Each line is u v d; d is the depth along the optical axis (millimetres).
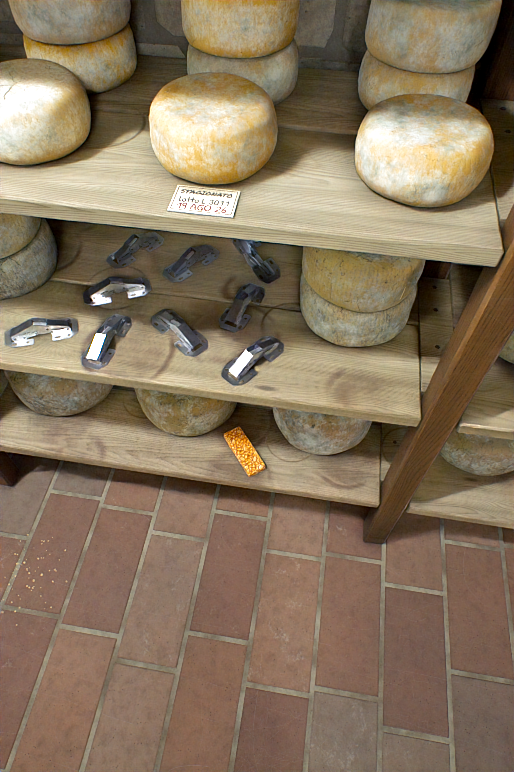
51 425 1218
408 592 1239
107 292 978
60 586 1240
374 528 1221
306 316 919
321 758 1052
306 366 896
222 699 1110
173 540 1307
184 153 582
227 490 1385
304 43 786
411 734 1078
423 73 645
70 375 897
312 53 798
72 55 693
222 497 1373
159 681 1128
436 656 1161
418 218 591
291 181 630
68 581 1247
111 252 1060
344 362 902
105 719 1087
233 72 670
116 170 640
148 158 655
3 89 610
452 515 1102
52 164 646
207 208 595
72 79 632
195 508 1355
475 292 656
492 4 596
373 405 851
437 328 948
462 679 1135
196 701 1107
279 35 653
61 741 1065
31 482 1393
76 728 1078
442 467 1164
